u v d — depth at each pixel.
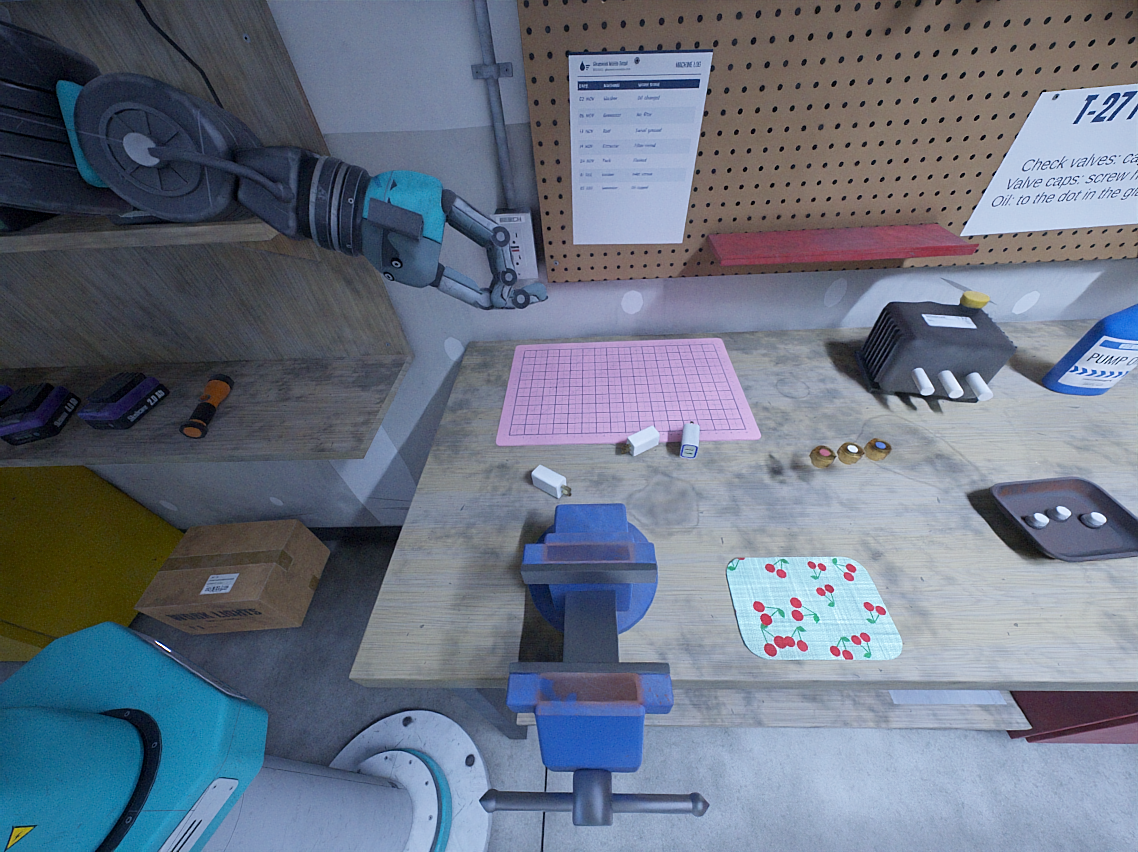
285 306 0.854
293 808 0.581
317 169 0.259
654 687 0.308
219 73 0.587
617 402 0.752
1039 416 0.679
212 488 1.371
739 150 0.641
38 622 1.173
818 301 0.850
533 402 0.764
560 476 0.603
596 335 0.917
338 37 0.572
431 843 0.903
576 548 0.392
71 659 0.483
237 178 0.246
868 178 0.666
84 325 0.895
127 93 0.215
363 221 0.274
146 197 0.235
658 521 0.578
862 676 0.434
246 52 0.570
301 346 0.927
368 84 0.608
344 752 1.100
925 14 0.531
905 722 0.972
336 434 0.763
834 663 0.444
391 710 1.201
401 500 1.405
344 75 0.601
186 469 1.298
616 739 0.314
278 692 1.250
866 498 0.586
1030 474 0.600
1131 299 0.836
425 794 0.960
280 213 0.257
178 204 0.240
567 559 0.385
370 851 0.769
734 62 0.567
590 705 0.303
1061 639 0.449
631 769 0.344
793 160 0.650
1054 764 1.044
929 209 0.698
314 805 0.625
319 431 0.771
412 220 0.259
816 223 0.717
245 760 0.443
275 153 0.243
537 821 1.020
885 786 1.031
